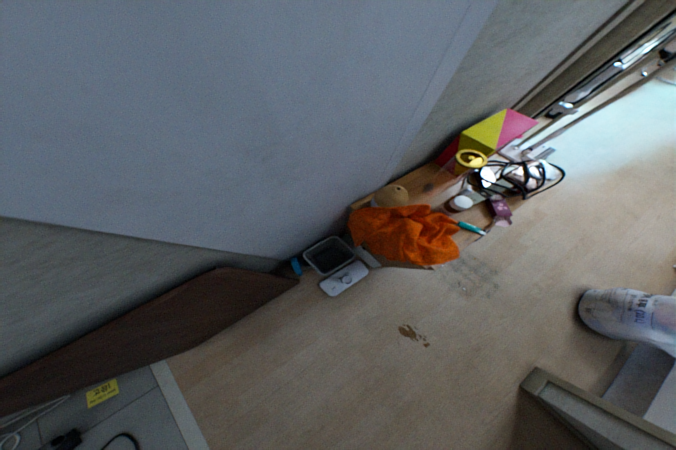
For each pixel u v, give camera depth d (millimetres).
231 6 90
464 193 509
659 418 578
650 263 977
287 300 859
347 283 724
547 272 944
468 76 295
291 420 679
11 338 241
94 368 403
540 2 233
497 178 569
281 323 817
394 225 465
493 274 933
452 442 662
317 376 737
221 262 417
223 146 153
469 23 185
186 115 119
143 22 80
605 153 1342
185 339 601
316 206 403
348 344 787
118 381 717
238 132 150
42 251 159
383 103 219
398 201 440
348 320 827
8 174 98
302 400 704
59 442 544
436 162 609
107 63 85
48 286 198
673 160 1325
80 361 347
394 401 708
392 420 684
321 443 654
